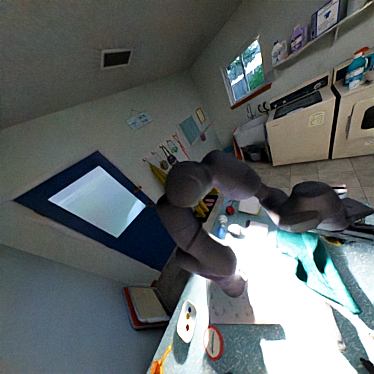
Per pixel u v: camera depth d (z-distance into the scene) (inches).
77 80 36.27
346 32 51.19
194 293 24.85
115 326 33.58
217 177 10.72
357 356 12.22
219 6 50.17
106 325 32.13
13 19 19.06
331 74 60.64
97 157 50.26
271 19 58.29
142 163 63.39
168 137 76.31
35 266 34.15
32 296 26.94
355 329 13.25
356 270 16.00
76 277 40.45
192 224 12.85
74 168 45.11
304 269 18.60
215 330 18.35
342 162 59.87
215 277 16.86
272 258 21.92
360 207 12.17
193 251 13.16
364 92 43.78
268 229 25.99
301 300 16.70
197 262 14.62
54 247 40.83
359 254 16.82
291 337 15.05
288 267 19.87
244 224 30.02
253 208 30.79
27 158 37.06
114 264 53.78
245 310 18.58
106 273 51.54
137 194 62.31
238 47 70.60
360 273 15.66
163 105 74.43
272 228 25.69
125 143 57.91
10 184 34.82
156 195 69.90
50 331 23.55
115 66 40.98
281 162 79.59
